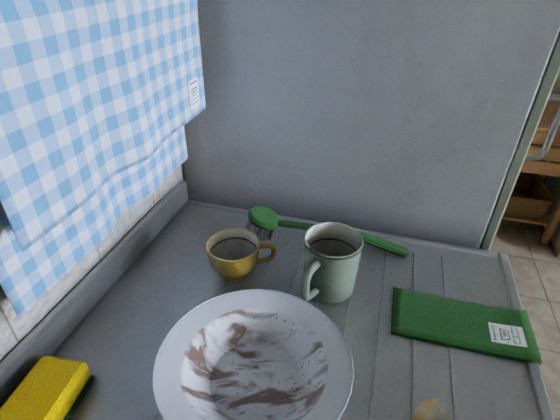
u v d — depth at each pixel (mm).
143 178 583
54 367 450
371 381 482
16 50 306
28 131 331
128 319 552
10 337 452
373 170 689
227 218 754
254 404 450
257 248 593
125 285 605
